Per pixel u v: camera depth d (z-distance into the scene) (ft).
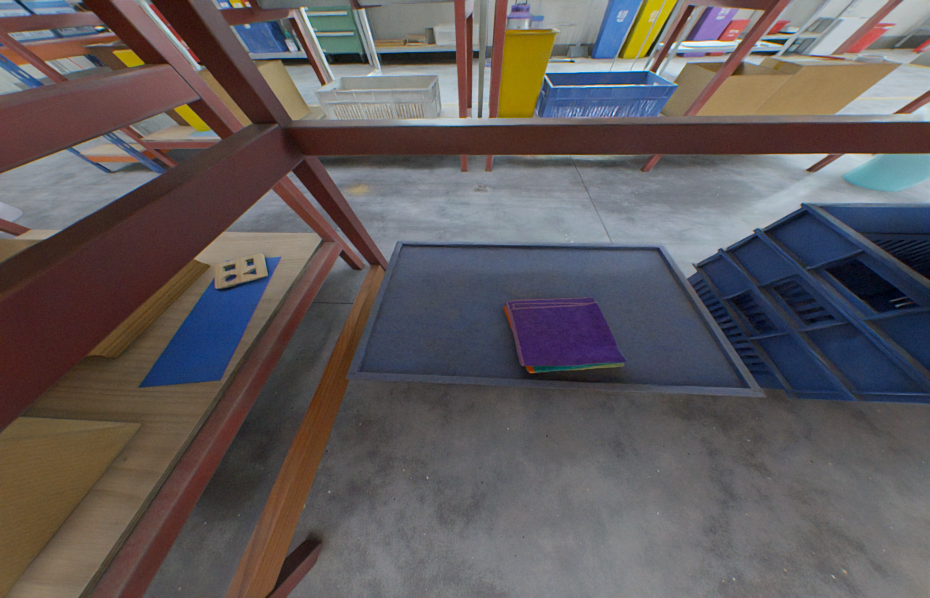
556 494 1.470
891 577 1.238
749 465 1.537
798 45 9.960
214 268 1.932
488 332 1.130
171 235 0.617
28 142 0.676
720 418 1.706
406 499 1.471
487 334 1.124
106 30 8.036
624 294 1.251
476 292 1.282
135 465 1.122
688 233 2.972
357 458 1.607
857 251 0.935
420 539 1.362
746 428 1.664
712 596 1.213
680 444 1.615
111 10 0.831
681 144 0.933
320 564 1.311
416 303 1.245
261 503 1.474
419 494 1.484
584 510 1.422
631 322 1.147
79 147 5.214
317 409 1.304
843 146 0.914
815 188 3.543
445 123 0.917
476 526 1.390
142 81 0.893
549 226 3.121
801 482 1.479
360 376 0.989
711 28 9.126
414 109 3.540
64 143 0.734
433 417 1.751
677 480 1.498
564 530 1.372
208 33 0.686
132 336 1.524
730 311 1.394
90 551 0.949
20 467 0.896
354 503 1.465
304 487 1.201
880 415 1.695
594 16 9.592
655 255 1.426
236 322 1.599
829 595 1.206
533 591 1.236
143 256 0.567
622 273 1.343
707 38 9.394
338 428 1.720
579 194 3.585
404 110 3.559
